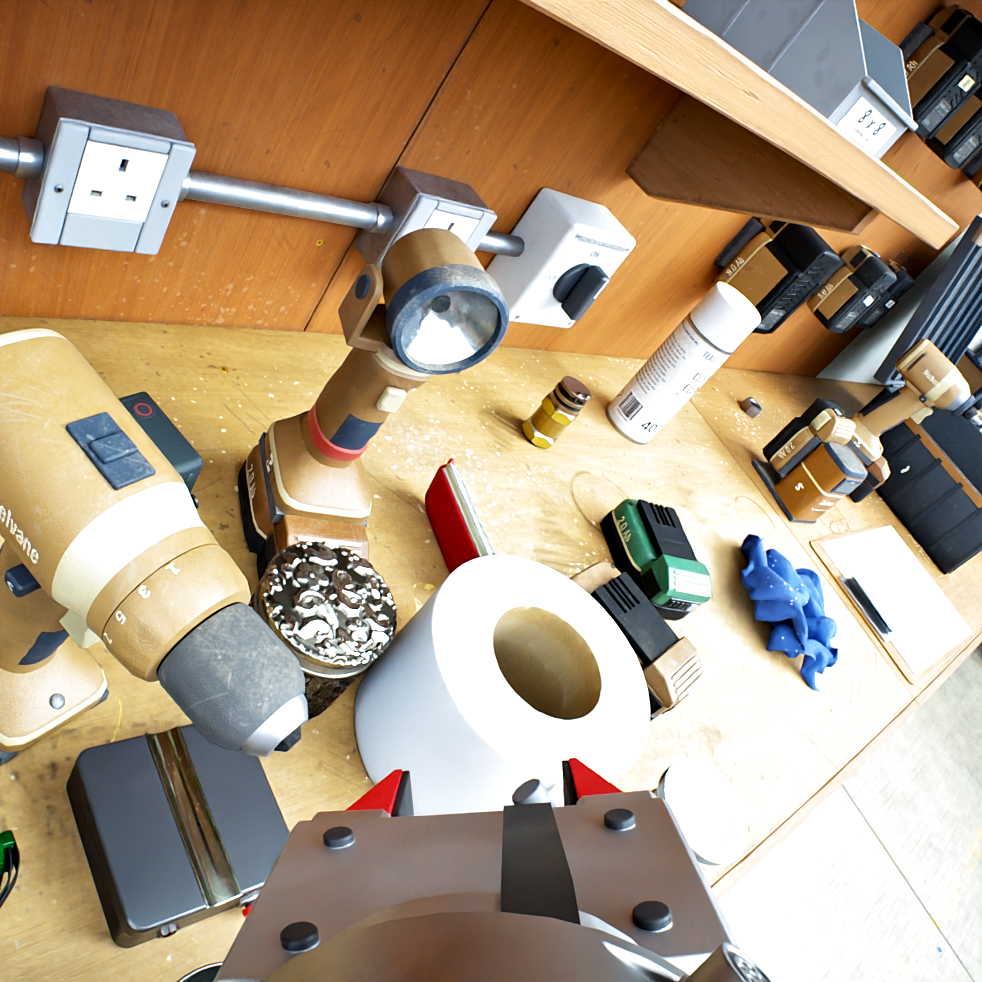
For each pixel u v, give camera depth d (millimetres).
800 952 1758
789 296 950
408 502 656
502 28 560
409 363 430
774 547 969
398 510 643
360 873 138
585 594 524
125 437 276
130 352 591
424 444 718
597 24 276
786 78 499
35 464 262
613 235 741
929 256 1362
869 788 2352
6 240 496
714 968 79
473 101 605
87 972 324
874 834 2218
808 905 1877
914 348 1123
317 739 470
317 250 654
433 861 141
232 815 374
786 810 658
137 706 421
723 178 691
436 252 416
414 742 436
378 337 444
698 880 126
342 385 484
